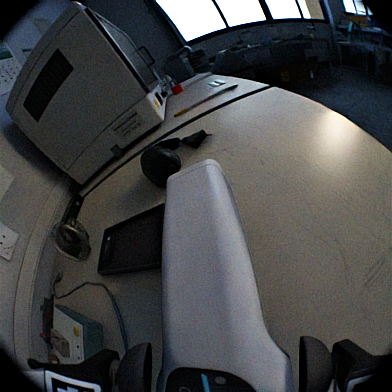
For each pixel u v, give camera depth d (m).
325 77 1.460
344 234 0.071
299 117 0.159
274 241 0.098
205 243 0.060
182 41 1.527
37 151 0.319
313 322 0.051
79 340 0.072
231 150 0.180
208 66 1.452
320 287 0.062
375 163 0.074
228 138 0.198
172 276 0.057
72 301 0.151
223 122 0.232
